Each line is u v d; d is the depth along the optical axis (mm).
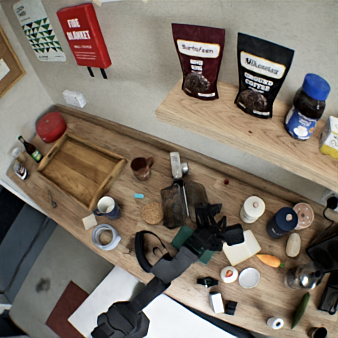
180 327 795
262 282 726
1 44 796
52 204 1017
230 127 506
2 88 954
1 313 1346
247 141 480
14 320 1395
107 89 940
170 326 802
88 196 1013
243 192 938
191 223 899
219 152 919
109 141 1181
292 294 669
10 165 1238
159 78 728
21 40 875
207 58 451
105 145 1171
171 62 638
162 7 467
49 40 789
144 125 1050
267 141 474
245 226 859
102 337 747
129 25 570
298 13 302
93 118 1224
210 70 475
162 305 862
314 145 451
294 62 416
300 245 771
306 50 368
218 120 521
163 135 1040
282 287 696
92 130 1245
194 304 724
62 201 1026
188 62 479
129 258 851
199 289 754
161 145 1088
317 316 581
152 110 914
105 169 1079
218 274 775
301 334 557
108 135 1205
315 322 568
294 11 303
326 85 333
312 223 807
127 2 490
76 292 1569
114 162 1094
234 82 582
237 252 750
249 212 790
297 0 275
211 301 647
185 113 545
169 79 709
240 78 467
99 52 686
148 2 467
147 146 1130
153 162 1029
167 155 1086
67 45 779
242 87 471
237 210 900
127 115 1050
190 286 765
